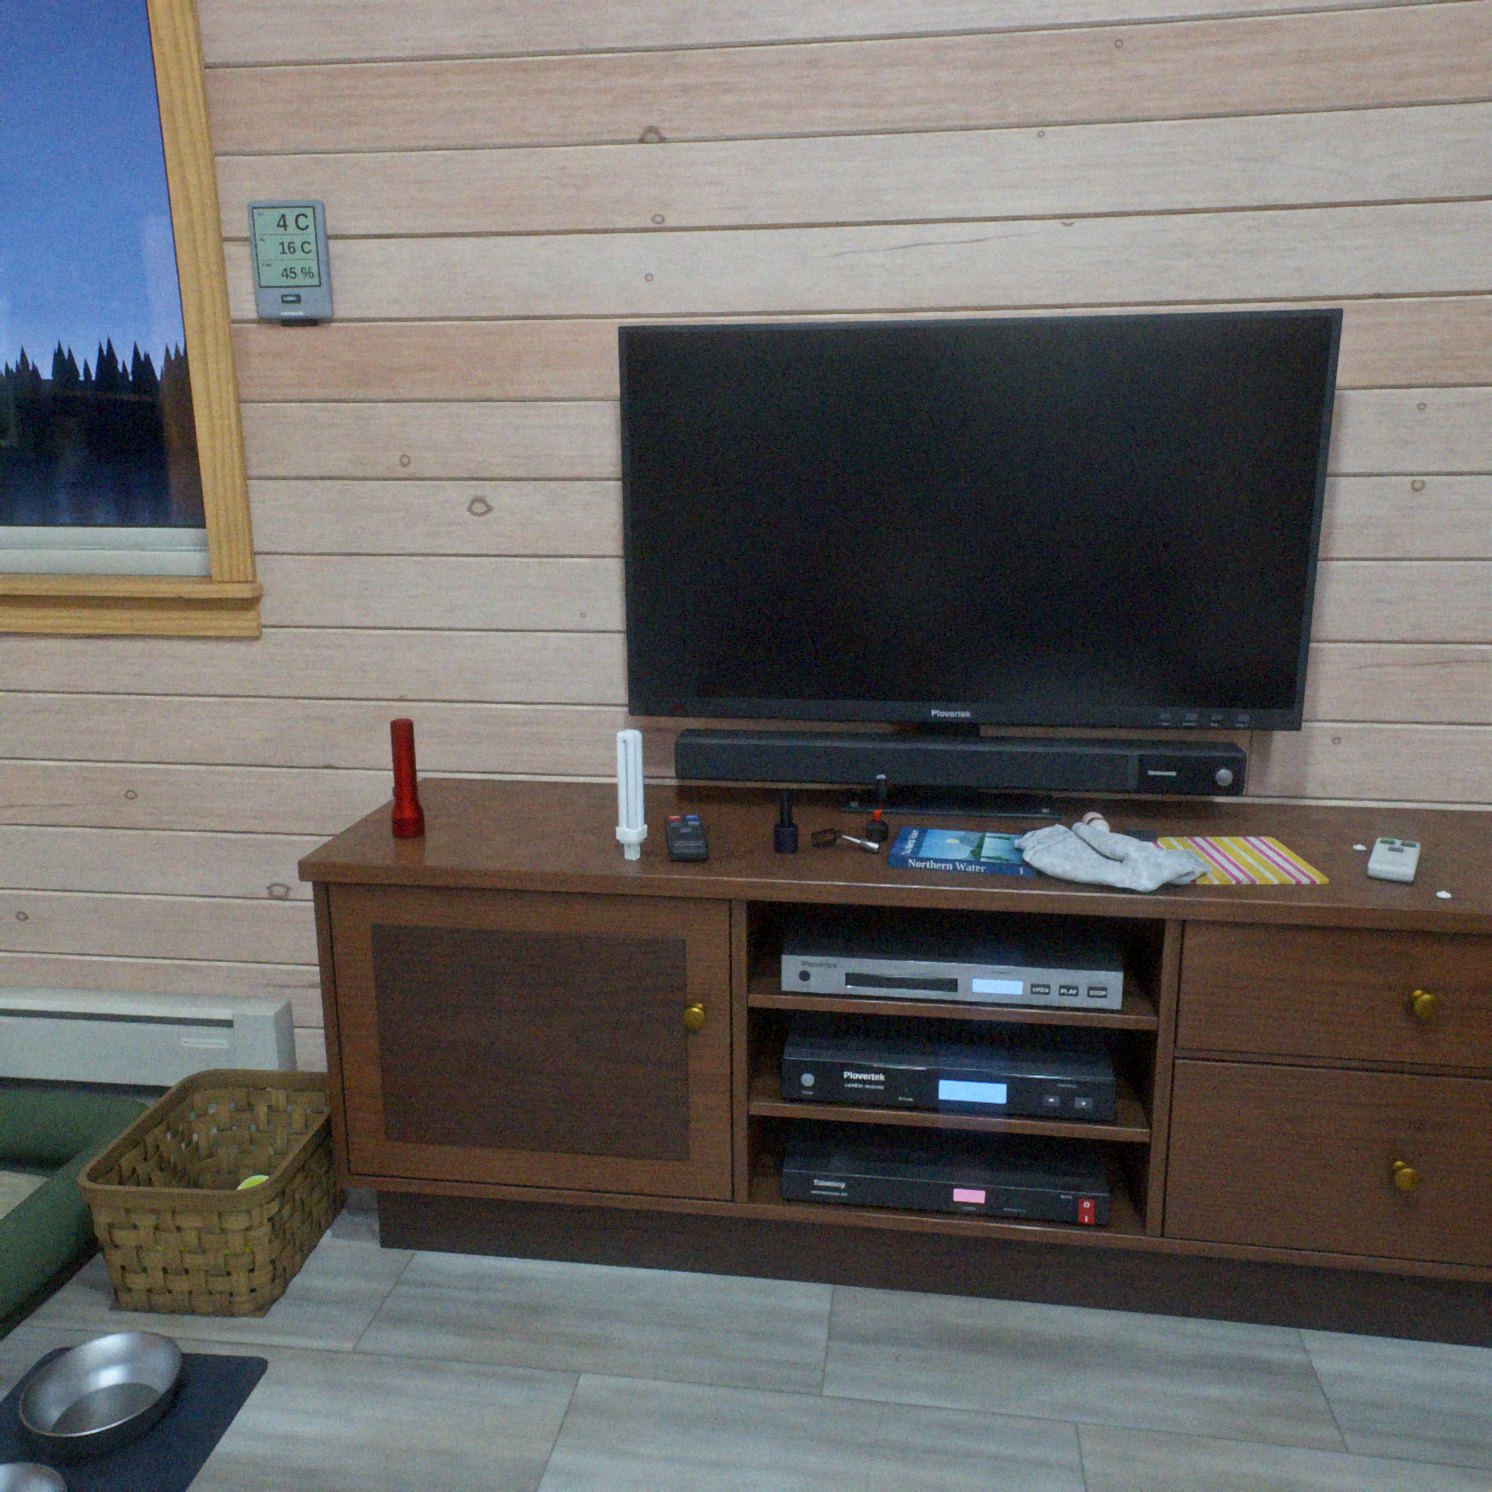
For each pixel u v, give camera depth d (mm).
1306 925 1570
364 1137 1825
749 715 1939
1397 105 1762
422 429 2043
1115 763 1841
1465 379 1820
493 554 2074
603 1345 1703
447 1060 1776
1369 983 1575
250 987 2315
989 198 1852
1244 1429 1561
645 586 1916
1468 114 1749
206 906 2291
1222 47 1771
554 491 2036
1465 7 1723
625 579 1919
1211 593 1805
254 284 2029
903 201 1869
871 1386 1627
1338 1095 1612
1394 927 1542
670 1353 1687
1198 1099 1639
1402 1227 1639
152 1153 1910
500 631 2109
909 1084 1701
